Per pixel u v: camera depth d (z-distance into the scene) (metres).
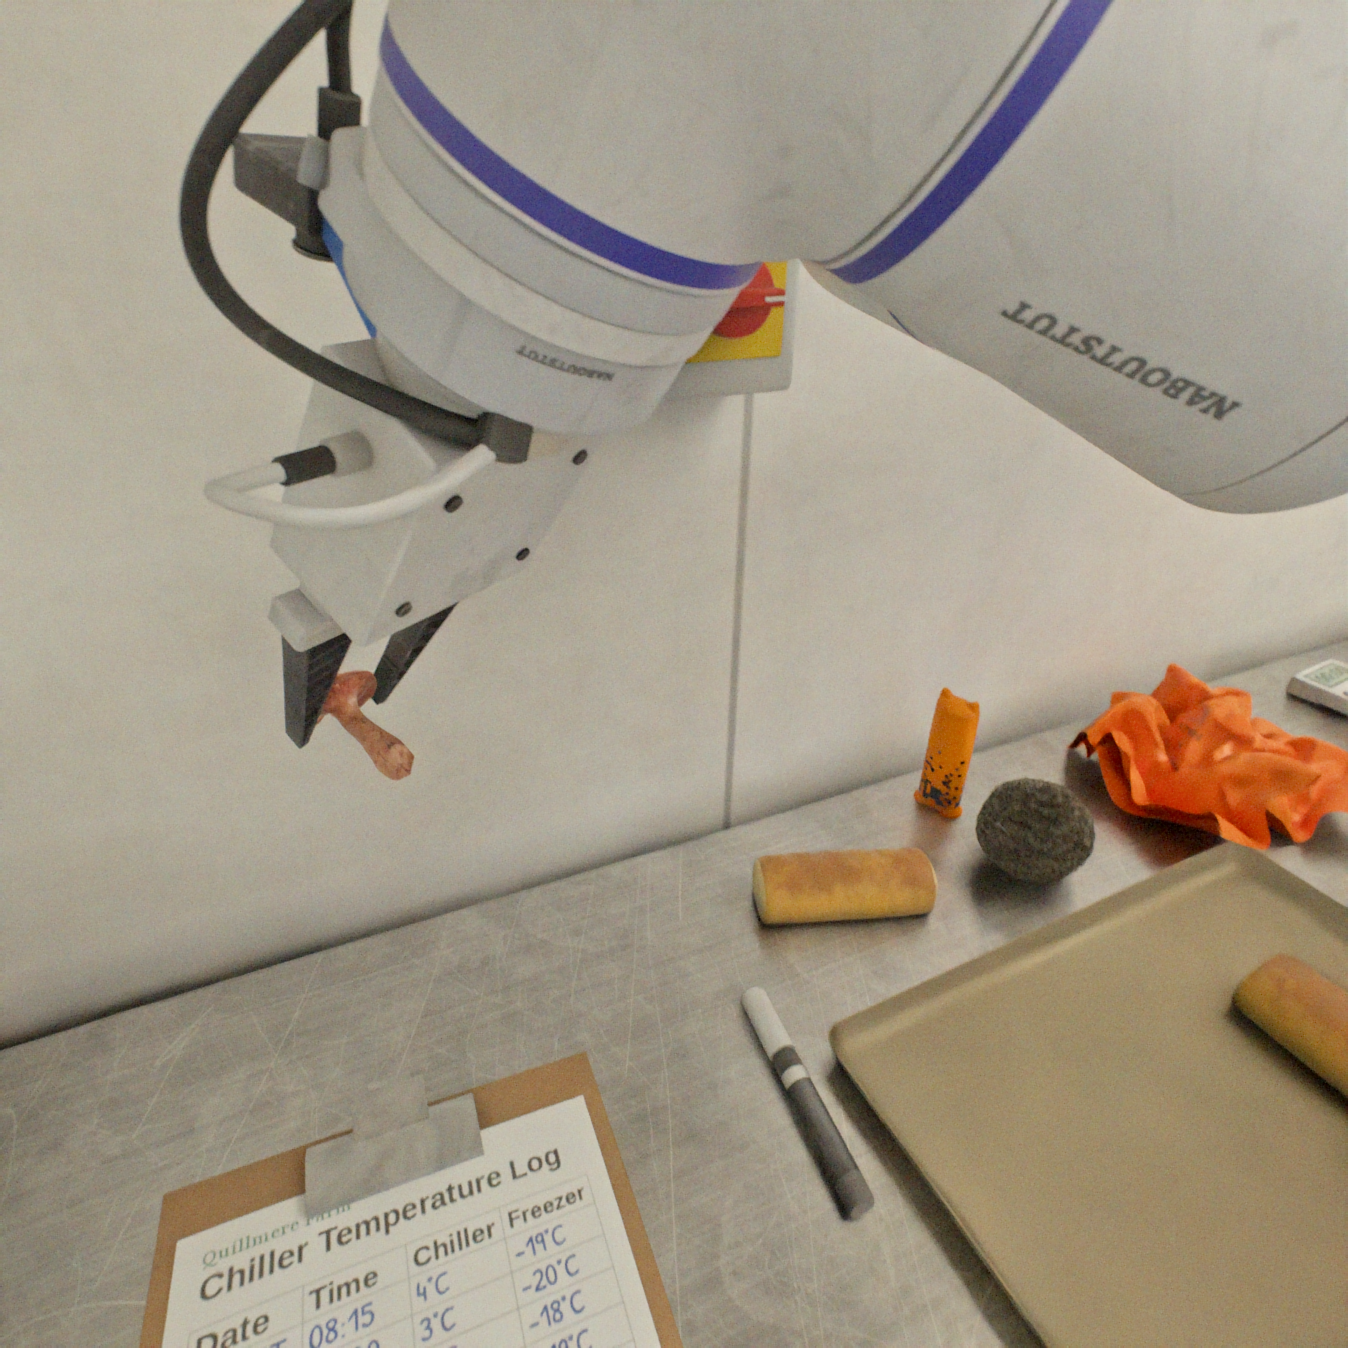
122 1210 0.446
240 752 0.521
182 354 0.413
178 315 0.405
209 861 0.546
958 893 0.645
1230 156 0.158
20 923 0.514
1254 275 0.170
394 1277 0.415
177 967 0.574
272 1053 0.522
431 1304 0.406
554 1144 0.472
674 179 0.168
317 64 0.384
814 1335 0.400
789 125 0.161
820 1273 0.422
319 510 0.198
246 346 0.422
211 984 0.591
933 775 0.711
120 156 0.371
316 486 0.258
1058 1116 0.492
